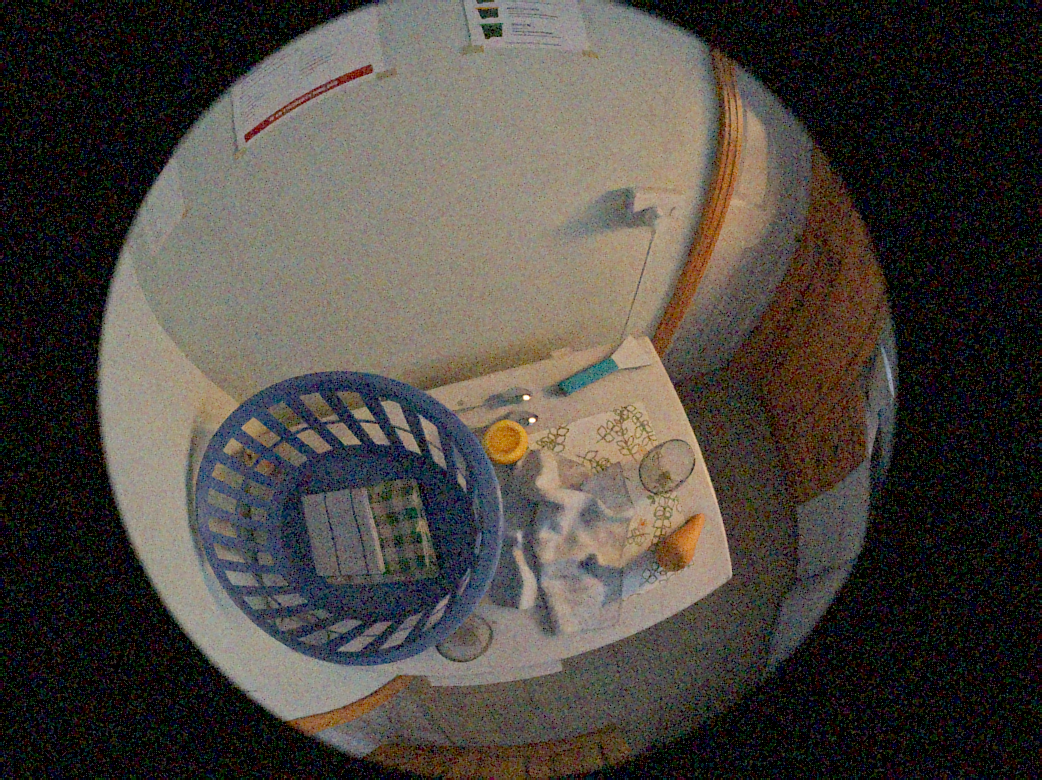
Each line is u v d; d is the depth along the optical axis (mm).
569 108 292
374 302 528
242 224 295
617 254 560
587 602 417
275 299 442
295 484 544
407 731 636
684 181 411
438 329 636
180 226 199
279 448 597
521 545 474
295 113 188
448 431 346
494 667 377
